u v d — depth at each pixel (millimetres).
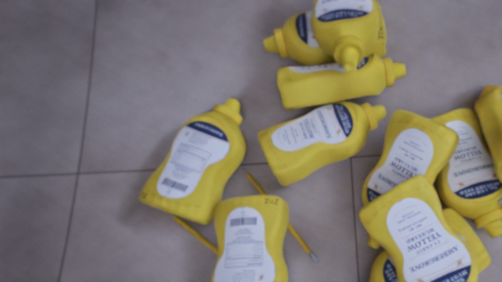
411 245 380
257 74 566
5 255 488
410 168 433
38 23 585
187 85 559
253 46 579
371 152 529
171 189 454
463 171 462
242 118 544
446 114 481
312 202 507
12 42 575
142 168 522
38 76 561
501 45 579
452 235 384
